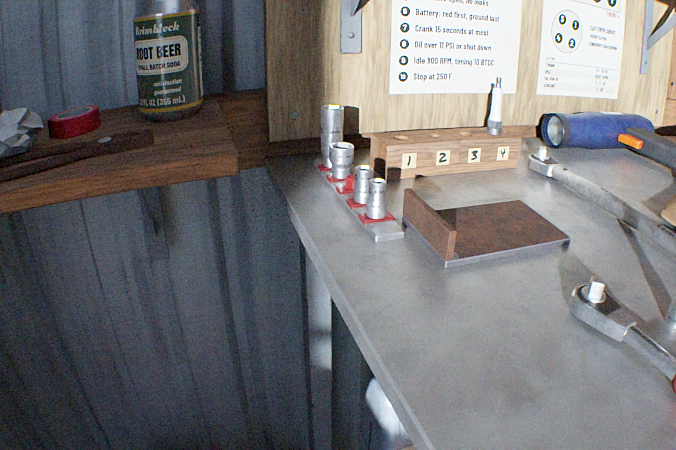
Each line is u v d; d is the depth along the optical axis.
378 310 0.306
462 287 0.329
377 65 0.537
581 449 0.200
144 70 0.400
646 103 0.706
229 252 0.670
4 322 0.572
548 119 0.615
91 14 0.447
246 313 0.722
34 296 0.593
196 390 0.743
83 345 0.636
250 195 0.621
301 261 0.584
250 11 0.512
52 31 0.440
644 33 0.632
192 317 0.676
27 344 0.601
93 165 0.330
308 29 0.493
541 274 0.342
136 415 0.731
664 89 0.708
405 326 0.292
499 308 0.307
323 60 0.515
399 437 0.591
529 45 0.584
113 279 0.608
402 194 0.466
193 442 0.796
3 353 0.595
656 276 0.336
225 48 0.536
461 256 0.353
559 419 0.220
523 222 0.404
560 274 0.342
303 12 0.482
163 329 0.669
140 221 0.586
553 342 0.274
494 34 0.562
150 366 0.691
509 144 0.523
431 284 0.332
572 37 0.598
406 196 0.399
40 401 0.652
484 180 0.504
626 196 0.483
